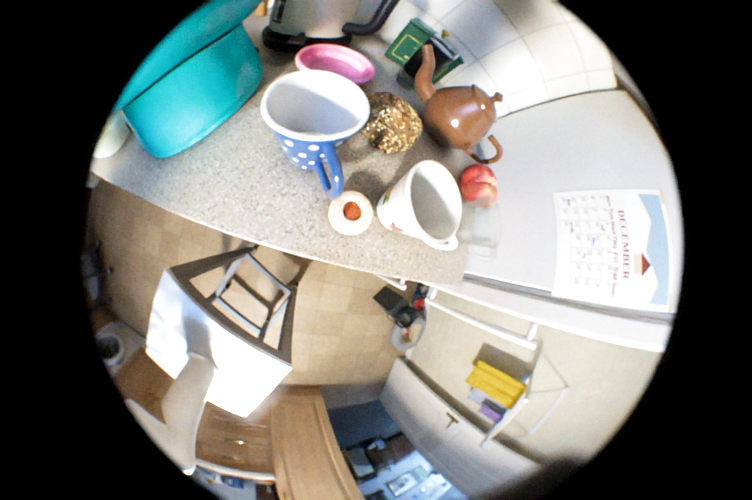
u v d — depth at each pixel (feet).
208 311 0.551
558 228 0.468
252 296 2.424
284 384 2.639
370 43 0.425
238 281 2.248
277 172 0.384
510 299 0.661
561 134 0.359
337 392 3.551
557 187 0.471
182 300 0.389
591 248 0.265
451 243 0.511
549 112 0.383
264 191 0.370
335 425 3.475
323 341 3.329
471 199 0.778
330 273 3.378
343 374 3.658
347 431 3.818
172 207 0.167
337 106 0.305
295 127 0.336
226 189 0.294
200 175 0.224
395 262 0.651
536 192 0.614
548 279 0.481
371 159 0.554
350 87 0.240
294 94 0.216
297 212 0.437
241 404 0.490
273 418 1.329
